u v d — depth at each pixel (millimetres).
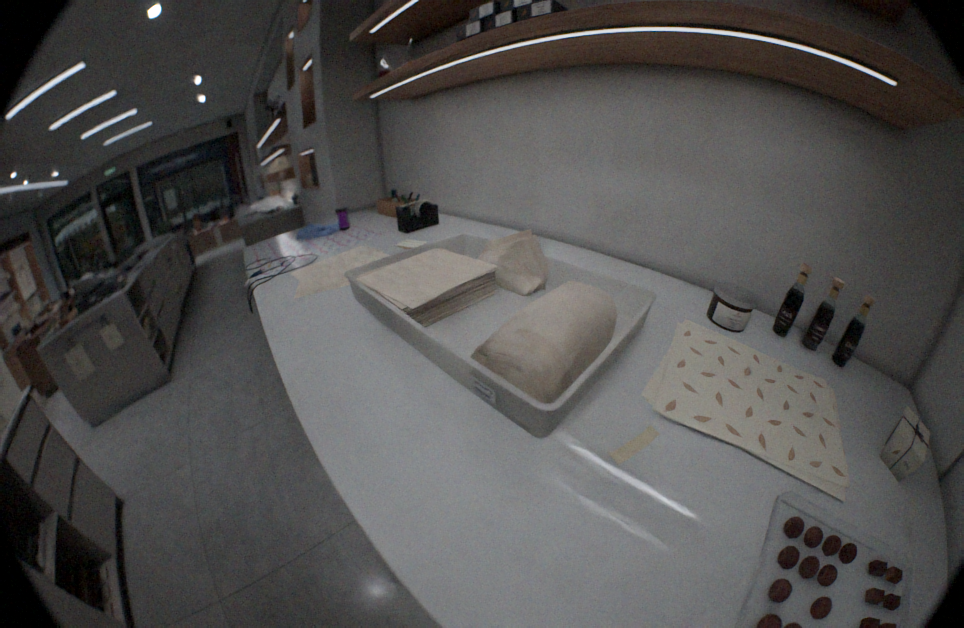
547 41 534
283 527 937
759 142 491
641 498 298
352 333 600
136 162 2993
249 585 670
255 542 841
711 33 302
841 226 403
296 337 588
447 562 248
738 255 660
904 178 201
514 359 389
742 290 578
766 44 246
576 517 288
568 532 274
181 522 779
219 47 1521
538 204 1088
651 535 256
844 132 299
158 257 2029
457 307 659
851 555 117
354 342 573
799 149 418
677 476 315
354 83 1356
